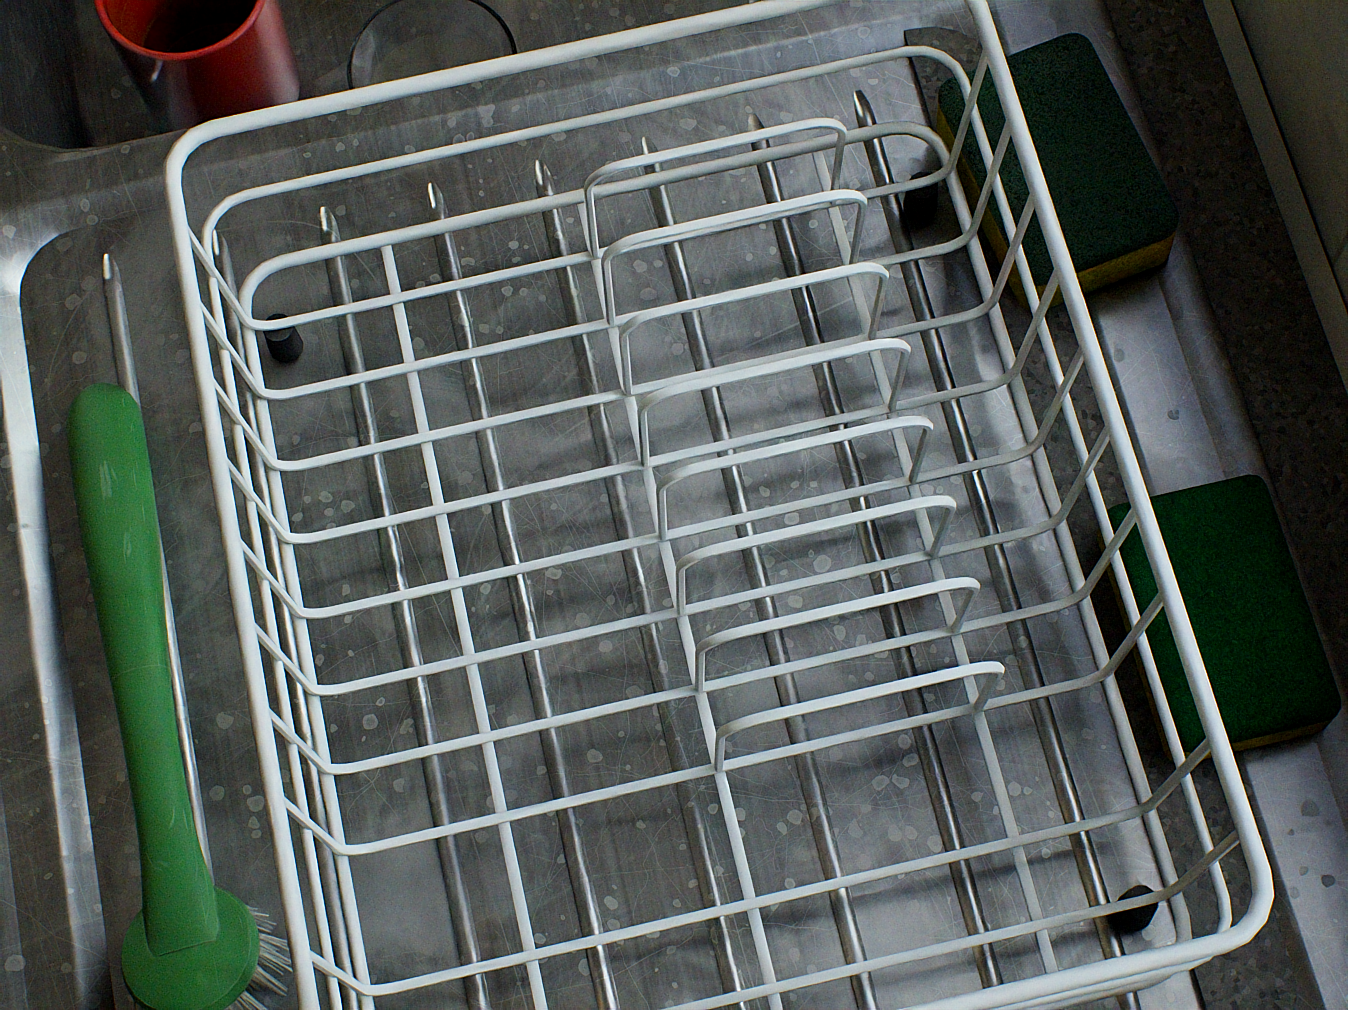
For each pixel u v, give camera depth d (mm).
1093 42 934
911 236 914
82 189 928
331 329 908
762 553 867
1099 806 828
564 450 886
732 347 899
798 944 814
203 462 889
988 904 816
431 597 866
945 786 830
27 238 924
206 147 933
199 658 860
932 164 925
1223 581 819
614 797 835
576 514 876
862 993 804
